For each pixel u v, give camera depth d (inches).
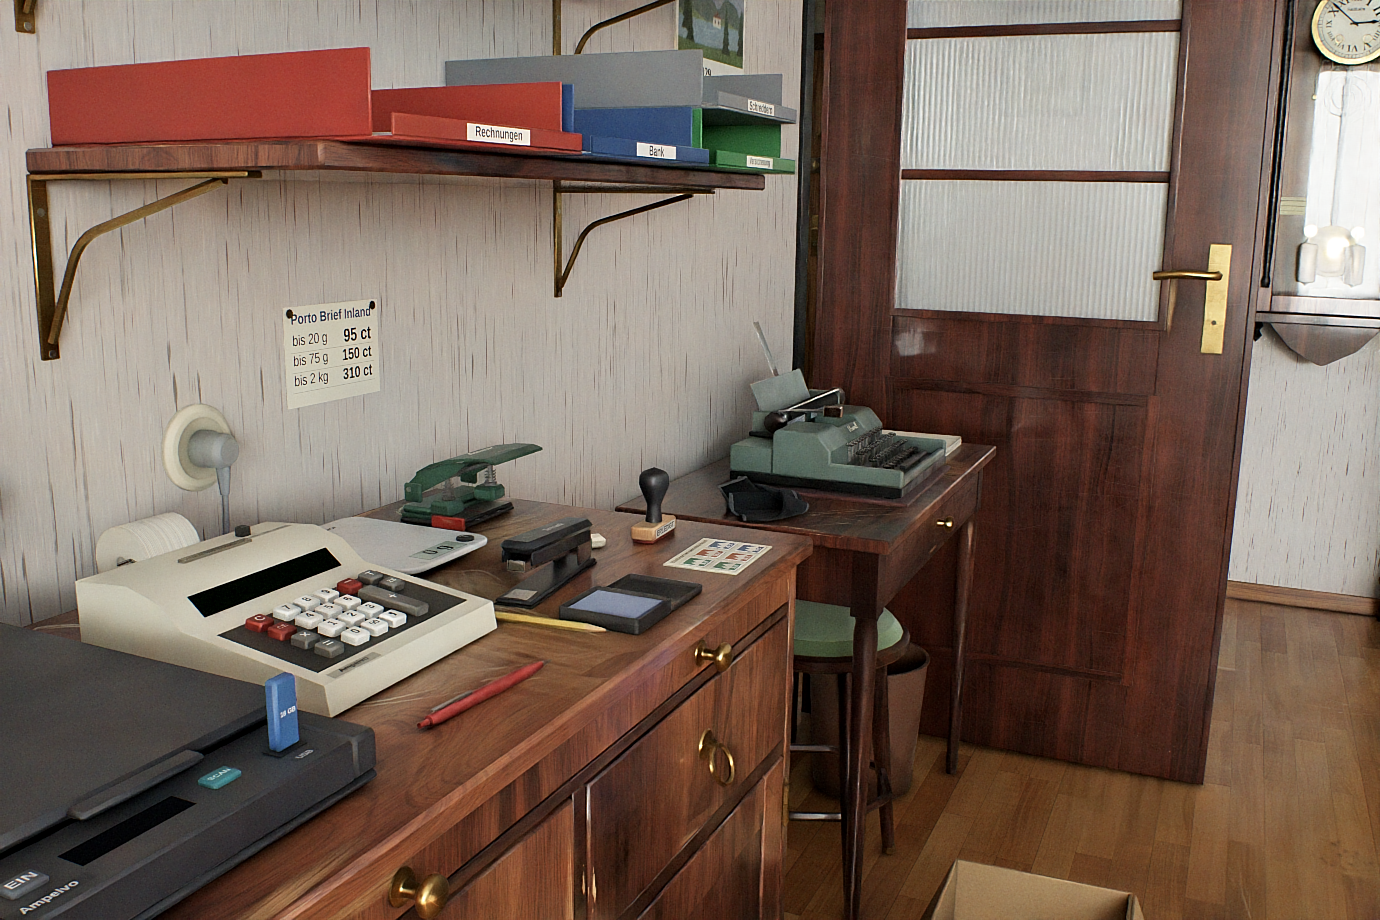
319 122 33.04
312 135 33.23
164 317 42.95
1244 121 87.59
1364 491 139.06
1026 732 103.00
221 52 44.02
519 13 61.45
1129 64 90.99
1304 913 79.69
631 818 37.98
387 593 37.20
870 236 100.84
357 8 50.44
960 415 100.44
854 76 98.93
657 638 38.14
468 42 57.78
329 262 50.56
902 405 102.35
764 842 50.22
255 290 46.88
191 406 44.24
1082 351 95.44
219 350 45.50
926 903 81.11
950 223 98.83
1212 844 88.81
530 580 43.06
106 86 36.25
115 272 40.82
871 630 70.08
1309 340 133.54
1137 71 90.85
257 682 32.45
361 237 52.24
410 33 53.78
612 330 74.04
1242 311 90.02
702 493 78.14
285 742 26.46
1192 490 93.85
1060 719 101.55
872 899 81.56
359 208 51.93
